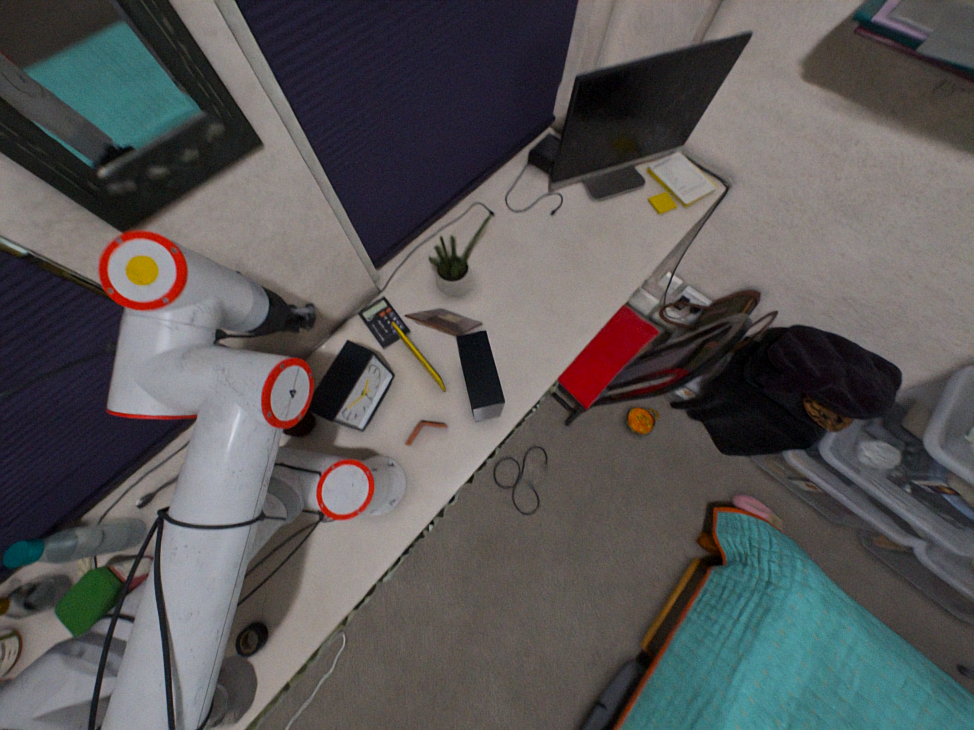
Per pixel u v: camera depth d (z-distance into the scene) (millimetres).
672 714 1002
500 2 695
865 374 1042
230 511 294
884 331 1140
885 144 841
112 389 306
